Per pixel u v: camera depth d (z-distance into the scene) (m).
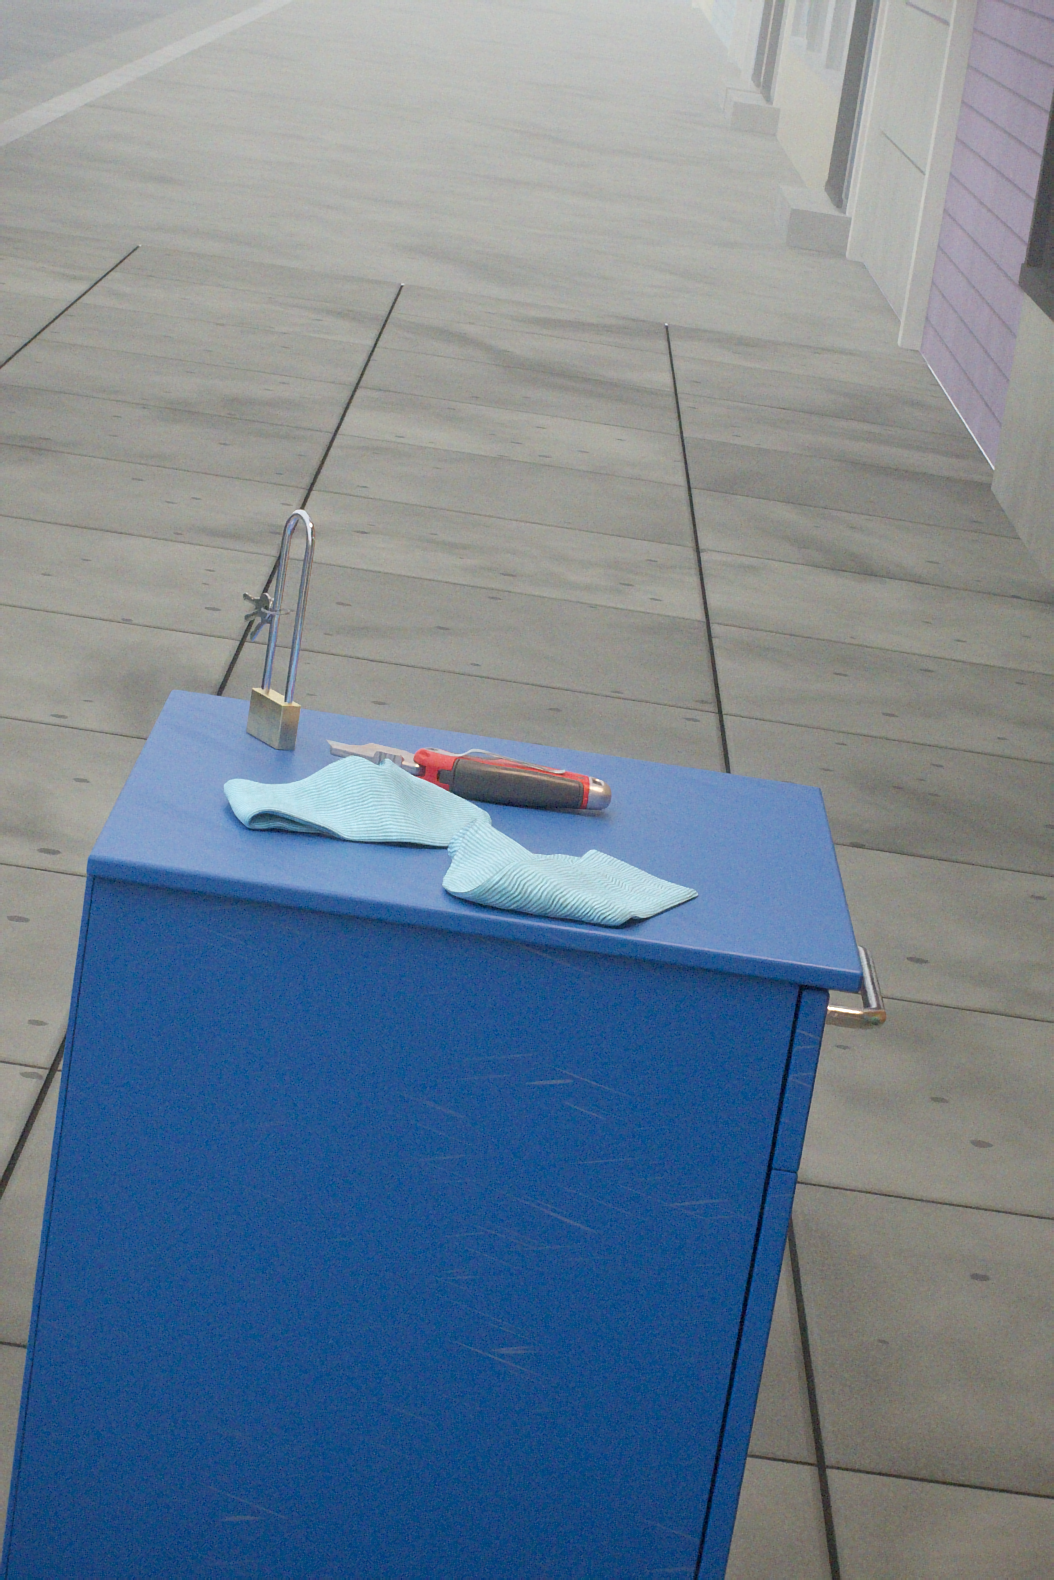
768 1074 2.116
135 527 8.704
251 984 2.112
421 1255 2.141
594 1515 2.170
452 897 2.115
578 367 12.448
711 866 2.264
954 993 6.017
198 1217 2.139
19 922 5.637
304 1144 2.129
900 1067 5.597
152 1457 2.168
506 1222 2.136
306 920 2.104
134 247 13.856
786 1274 4.701
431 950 2.106
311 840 2.186
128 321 11.946
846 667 8.372
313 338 12.182
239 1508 2.174
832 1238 4.849
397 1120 2.126
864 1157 5.177
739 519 10.041
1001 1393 4.420
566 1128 2.125
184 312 12.336
